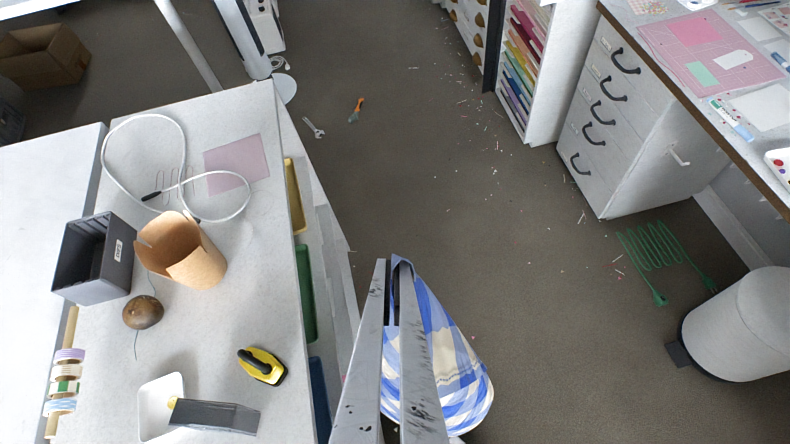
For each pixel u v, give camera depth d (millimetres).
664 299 1457
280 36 2442
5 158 966
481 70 2120
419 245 1732
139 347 682
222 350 662
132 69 2632
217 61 2564
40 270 788
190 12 2895
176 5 2966
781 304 1087
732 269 1521
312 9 2727
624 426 1311
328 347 914
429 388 105
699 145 1334
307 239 1065
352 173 1975
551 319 1509
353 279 1689
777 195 861
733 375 1269
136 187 867
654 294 1488
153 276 749
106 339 697
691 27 1141
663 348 1413
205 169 869
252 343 661
